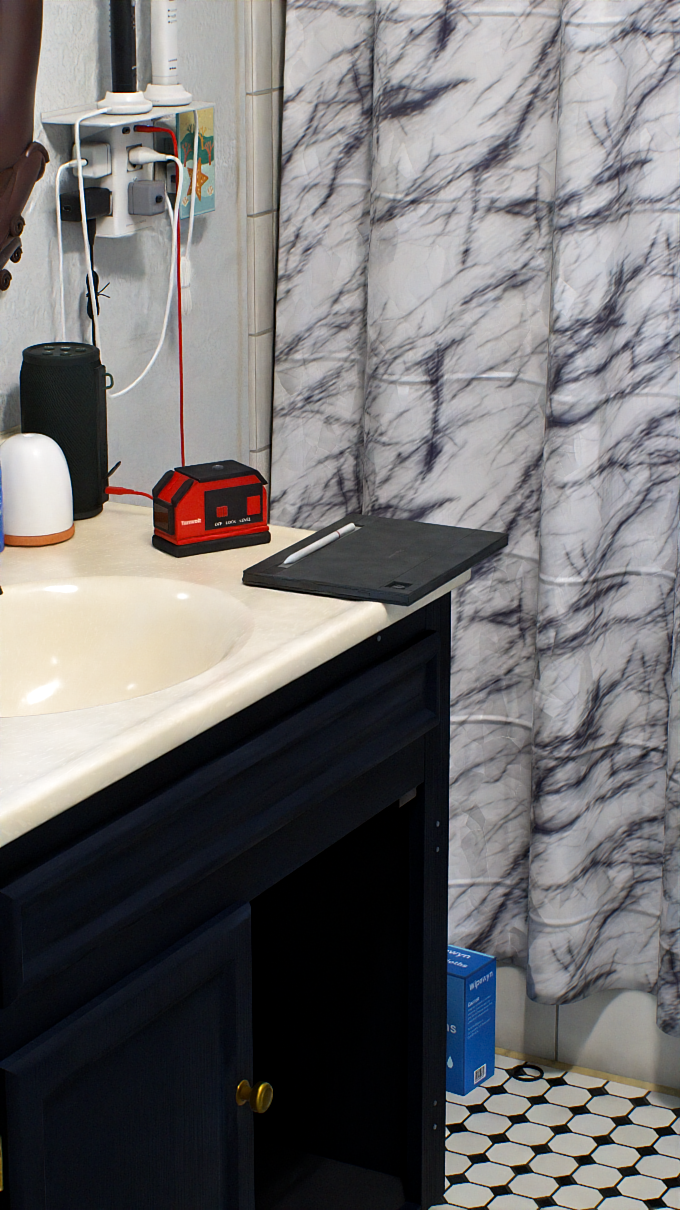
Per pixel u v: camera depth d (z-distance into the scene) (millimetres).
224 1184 2689
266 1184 3193
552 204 3432
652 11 3327
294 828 2746
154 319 3425
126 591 2893
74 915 2373
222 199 3529
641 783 3560
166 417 3482
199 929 2592
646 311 3418
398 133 3438
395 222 3465
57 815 2358
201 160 3391
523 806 3651
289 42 3528
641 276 3405
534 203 3459
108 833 2405
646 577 3494
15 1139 2336
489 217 3481
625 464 3458
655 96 3355
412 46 3407
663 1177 3443
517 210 3474
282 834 2725
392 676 2849
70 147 3212
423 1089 3109
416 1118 3120
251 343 3633
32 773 2341
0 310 3134
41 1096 2358
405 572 2860
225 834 2598
